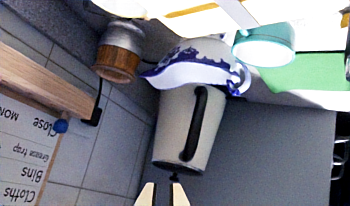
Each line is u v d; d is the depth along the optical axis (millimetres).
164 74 654
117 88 812
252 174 864
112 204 858
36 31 593
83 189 749
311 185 812
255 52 547
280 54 531
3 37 539
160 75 656
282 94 807
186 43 593
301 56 605
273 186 838
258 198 840
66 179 697
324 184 804
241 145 897
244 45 542
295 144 854
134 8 484
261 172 858
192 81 642
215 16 369
